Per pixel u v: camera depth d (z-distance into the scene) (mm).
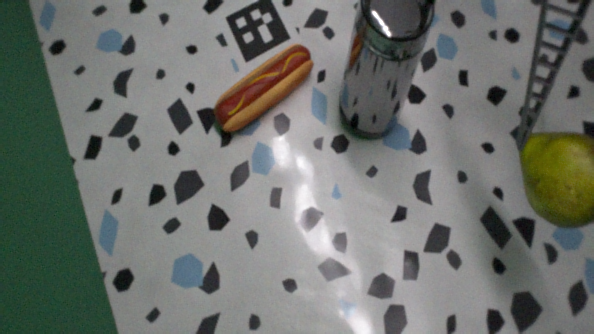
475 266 483
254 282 476
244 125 528
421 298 471
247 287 474
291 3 609
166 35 589
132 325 459
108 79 565
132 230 495
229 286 474
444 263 484
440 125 544
